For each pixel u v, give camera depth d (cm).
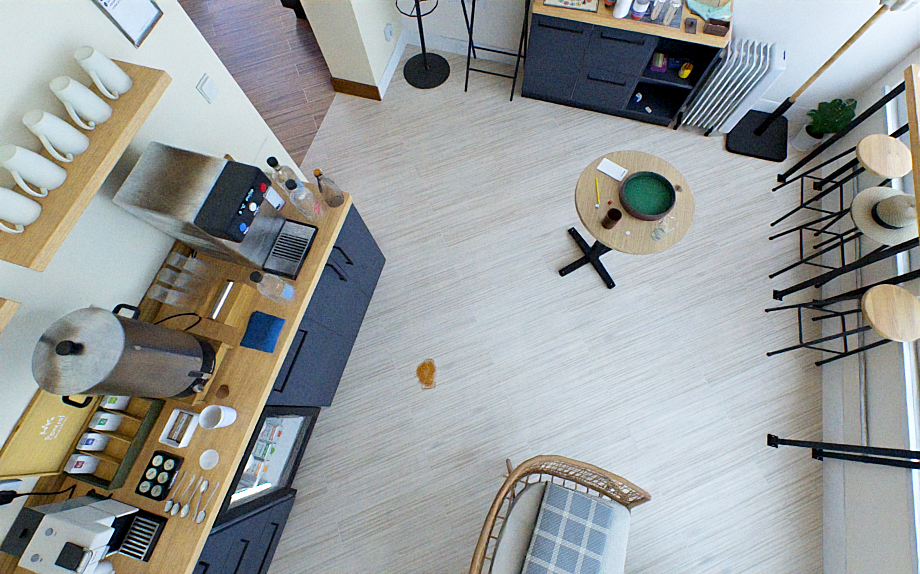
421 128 290.9
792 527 204.4
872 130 241.2
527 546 164.7
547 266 253.8
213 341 141.1
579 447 218.5
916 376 182.0
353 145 286.9
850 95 260.3
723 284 248.0
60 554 106.9
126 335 102.7
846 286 230.1
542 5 225.3
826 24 226.4
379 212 268.6
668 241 176.2
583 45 242.1
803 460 214.6
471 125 291.0
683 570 199.0
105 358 98.5
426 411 225.9
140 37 122.3
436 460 217.4
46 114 97.0
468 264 255.1
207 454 135.5
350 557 203.1
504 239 260.5
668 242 176.0
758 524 205.1
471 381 231.0
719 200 267.4
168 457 135.9
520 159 280.7
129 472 134.2
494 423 223.3
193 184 120.3
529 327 240.9
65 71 106.7
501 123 291.2
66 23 104.3
